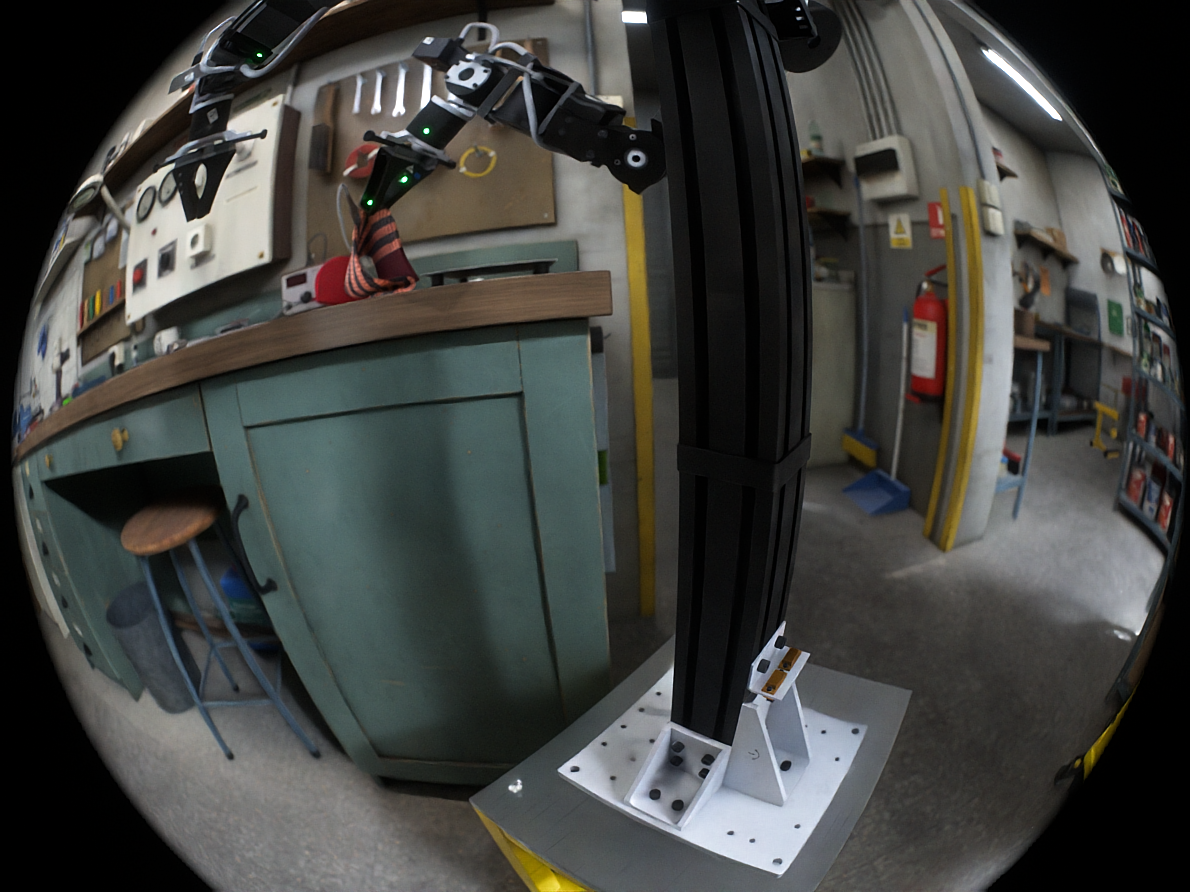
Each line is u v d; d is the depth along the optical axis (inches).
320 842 21.81
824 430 88.69
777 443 9.75
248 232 31.09
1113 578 34.21
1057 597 38.43
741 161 8.53
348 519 21.29
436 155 18.07
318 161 31.99
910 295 63.99
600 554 22.58
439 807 28.61
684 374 10.72
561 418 20.39
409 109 33.63
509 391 19.84
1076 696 21.73
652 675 20.64
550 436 20.59
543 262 19.07
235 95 28.00
